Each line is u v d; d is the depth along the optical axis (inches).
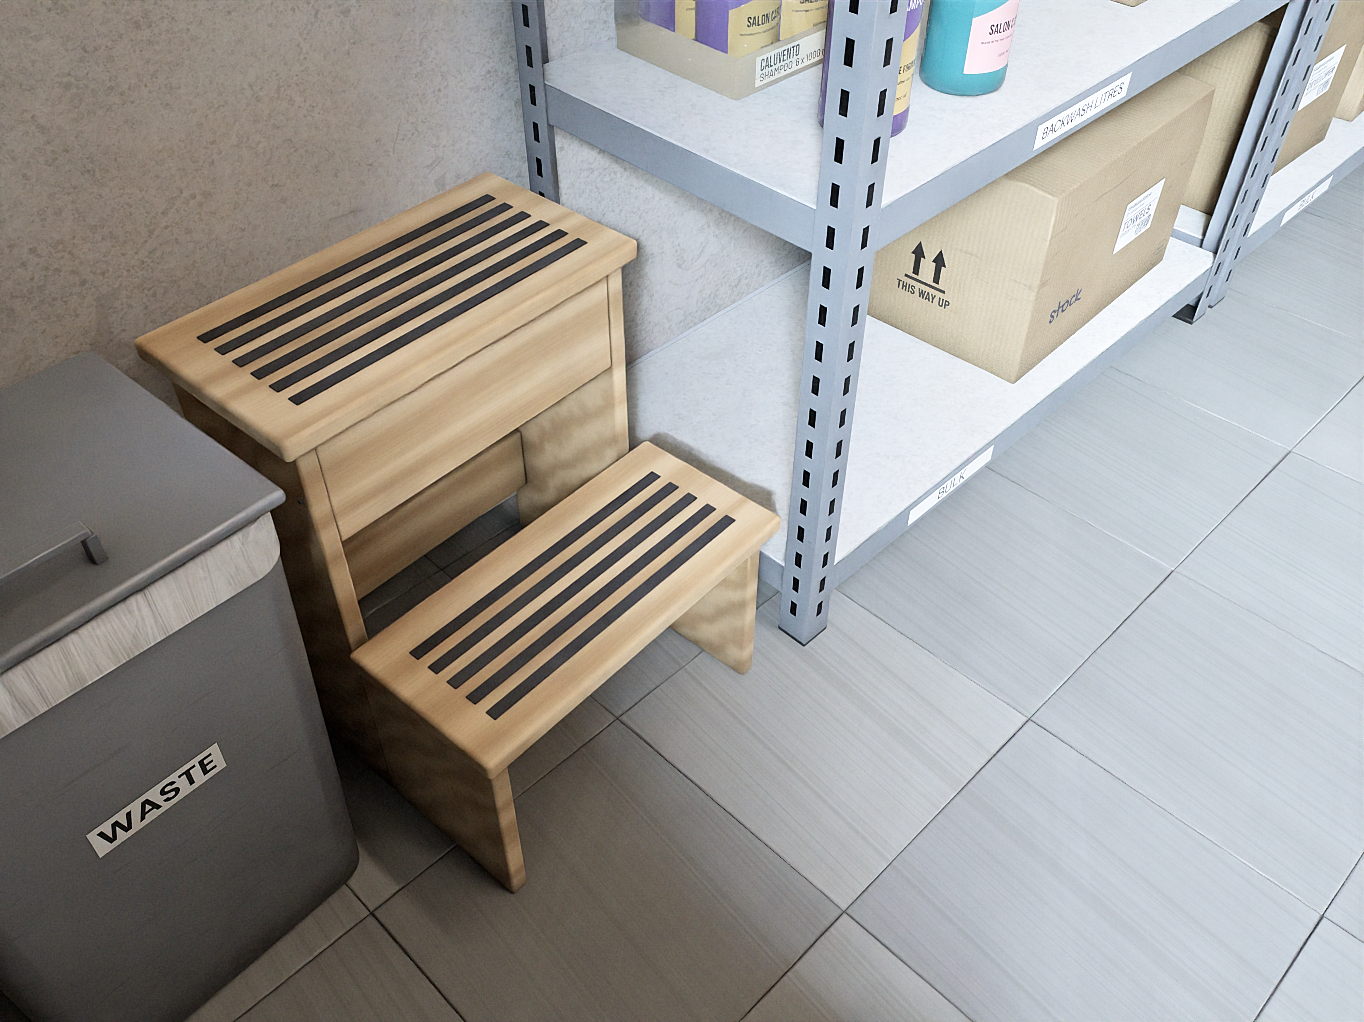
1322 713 49.18
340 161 42.80
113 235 38.22
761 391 58.45
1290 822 45.46
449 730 37.38
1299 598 53.86
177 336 37.28
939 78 44.02
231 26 37.64
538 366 41.36
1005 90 44.59
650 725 48.59
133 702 30.97
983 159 41.60
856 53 33.99
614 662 39.55
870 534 51.17
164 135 37.81
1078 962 41.38
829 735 48.24
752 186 39.83
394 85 42.87
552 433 50.23
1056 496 58.75
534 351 40.82
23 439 32.70
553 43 47.12
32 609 28.18
